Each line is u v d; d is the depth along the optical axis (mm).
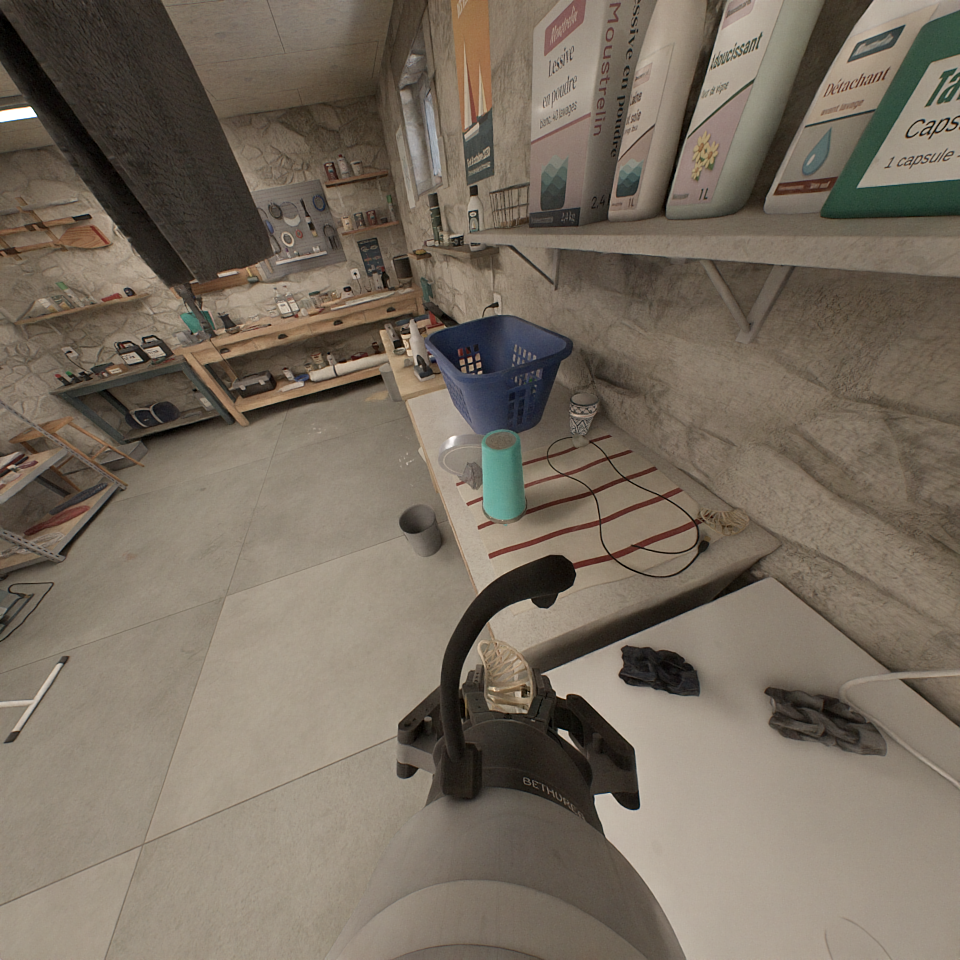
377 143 2653
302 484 2381
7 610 1870
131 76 255
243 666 1399
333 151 2606
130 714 1322
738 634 486
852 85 248
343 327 3014
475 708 173
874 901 301
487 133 1038
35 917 930
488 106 983
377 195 2873
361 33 1671
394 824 957
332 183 2603
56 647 1631
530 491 723
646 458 745
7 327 2611
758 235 258
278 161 2550
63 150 211
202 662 1444
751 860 330
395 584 1592
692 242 309
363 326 3584
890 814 338
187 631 1579
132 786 1133
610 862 70
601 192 519
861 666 434
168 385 3378
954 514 350
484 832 70
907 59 204
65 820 1090
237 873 932
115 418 3316
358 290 3330
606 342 805
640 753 404
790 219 286
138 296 2706
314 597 1611
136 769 1170
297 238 2885
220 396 3080
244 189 495
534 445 854
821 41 337
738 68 301
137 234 256
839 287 380
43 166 2226
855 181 238
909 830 328
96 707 1366
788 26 271
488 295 1484
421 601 1499
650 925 62
